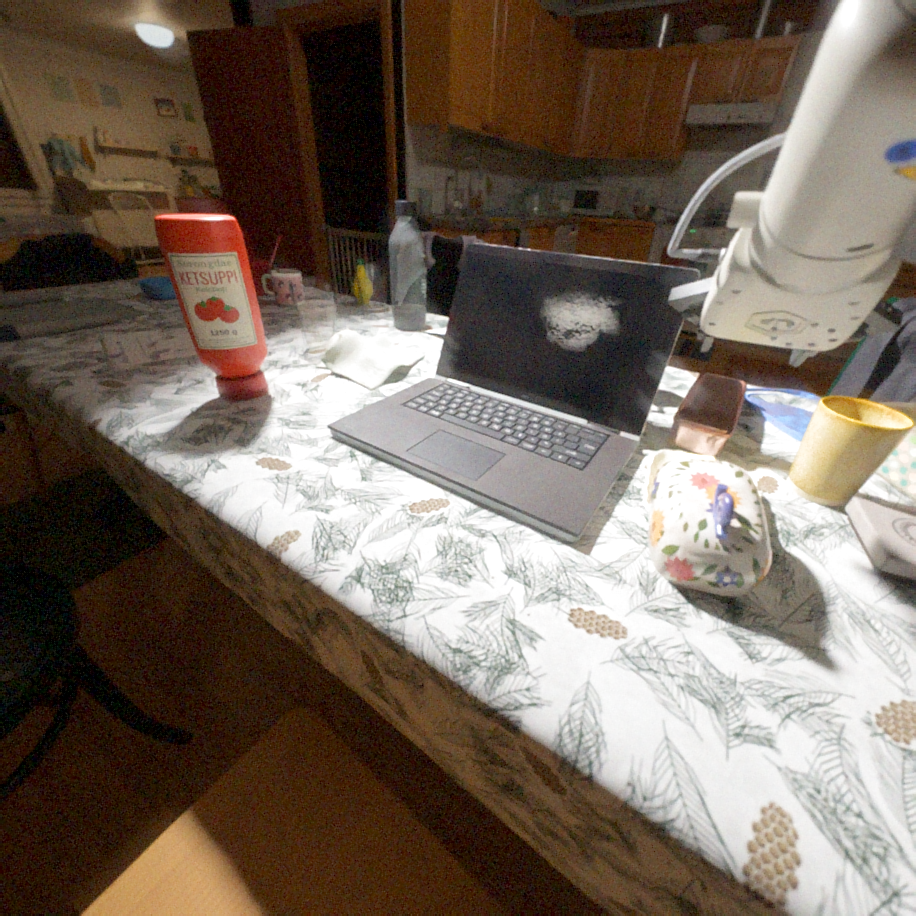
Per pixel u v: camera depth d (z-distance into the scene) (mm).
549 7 3289
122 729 922
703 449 562
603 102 3556
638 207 3647
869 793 247
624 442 561
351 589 352
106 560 1315
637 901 300
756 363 3291
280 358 814
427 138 2579
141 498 642
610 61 3423
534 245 3089
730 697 291
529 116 2979
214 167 6390
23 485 1616
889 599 373
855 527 448
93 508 1516
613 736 263
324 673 1048
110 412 588
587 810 280
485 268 675
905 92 144
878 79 147
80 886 716
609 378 590
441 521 433
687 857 228
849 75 153
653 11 3439
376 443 529
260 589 479
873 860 218
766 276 268
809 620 349
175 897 402
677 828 230
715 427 553
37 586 687
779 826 229
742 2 3175
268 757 503
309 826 450
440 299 1699
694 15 3334
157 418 584
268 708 972
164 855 426
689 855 227
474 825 809
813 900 206
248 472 486
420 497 465
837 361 3398
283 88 2631
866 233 203
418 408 620
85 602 1189
